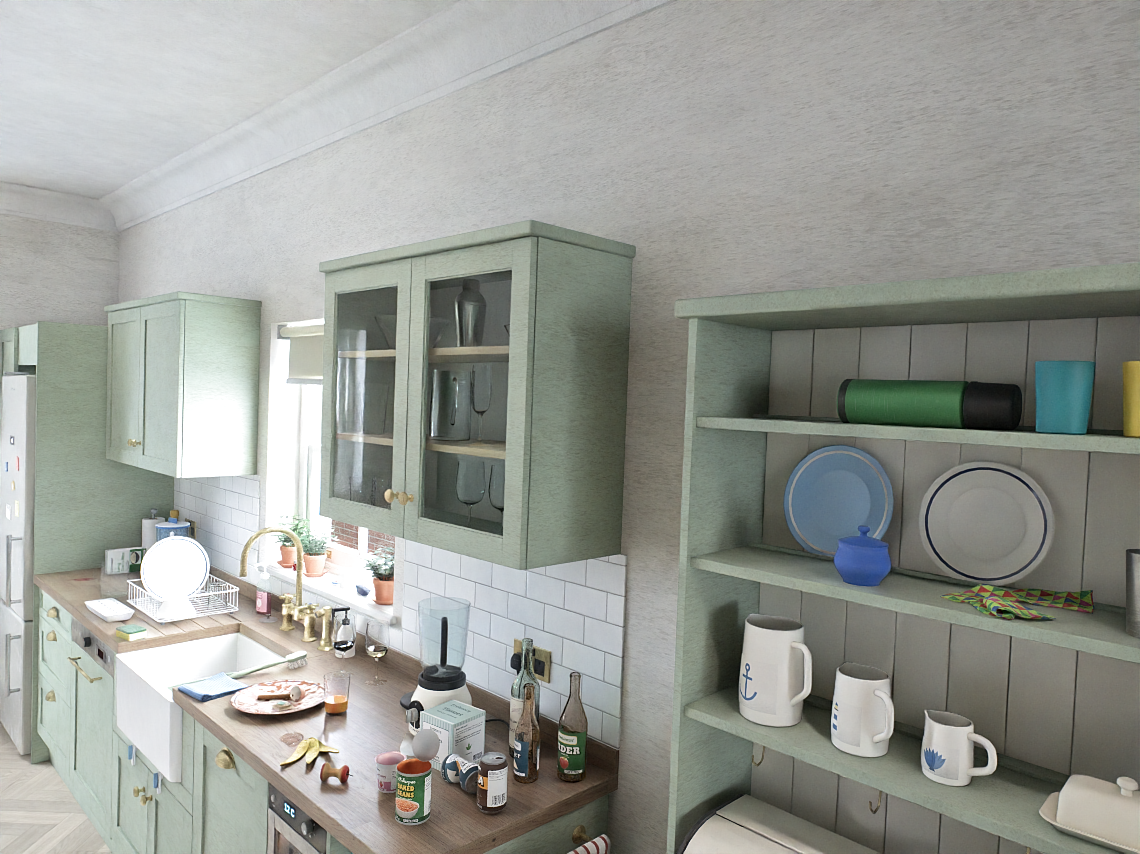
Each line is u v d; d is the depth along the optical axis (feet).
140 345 11.570
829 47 5.104
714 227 5.732
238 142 11.017
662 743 6.062
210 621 10.106
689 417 4.786
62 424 12.371
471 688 7.660
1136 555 3.352
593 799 6.176
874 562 4.113
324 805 5.716
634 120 6.274
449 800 5.853
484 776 5.658
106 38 8.129
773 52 5.393
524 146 7.207
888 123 4.830
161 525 11.992
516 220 7.283
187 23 7.725
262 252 11.153
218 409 10.830
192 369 10.564
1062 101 4.172
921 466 4.634
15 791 11.497
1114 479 3.962
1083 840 3.464
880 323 4.655
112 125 10.860
